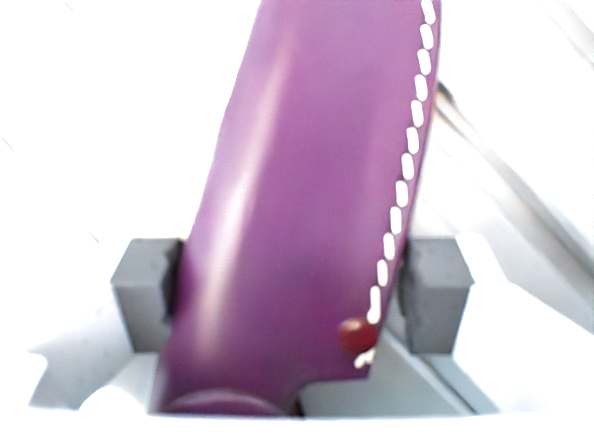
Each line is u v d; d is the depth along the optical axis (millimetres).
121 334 83
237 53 102
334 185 87
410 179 88
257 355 84
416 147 88
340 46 87
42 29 103
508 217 104
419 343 86
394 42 88
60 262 106
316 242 87
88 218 117
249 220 84
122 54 114
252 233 84
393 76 88
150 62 114
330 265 88
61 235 106
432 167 102
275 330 86
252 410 76
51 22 102
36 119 104
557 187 102
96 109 103
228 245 83
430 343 86
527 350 69
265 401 78
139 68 114
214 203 85
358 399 106
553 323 69
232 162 84
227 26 101
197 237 85
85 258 107
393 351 105
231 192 84
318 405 107
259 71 85
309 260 87
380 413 106
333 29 86
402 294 95
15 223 106
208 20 101
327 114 86
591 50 107
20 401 56
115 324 81
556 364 61
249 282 84
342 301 89
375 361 106
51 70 103
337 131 87
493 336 75
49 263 106
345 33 87
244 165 84
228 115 87
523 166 102
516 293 75
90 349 77
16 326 68
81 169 104
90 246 112
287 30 85
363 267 89
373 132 88
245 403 76
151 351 88
